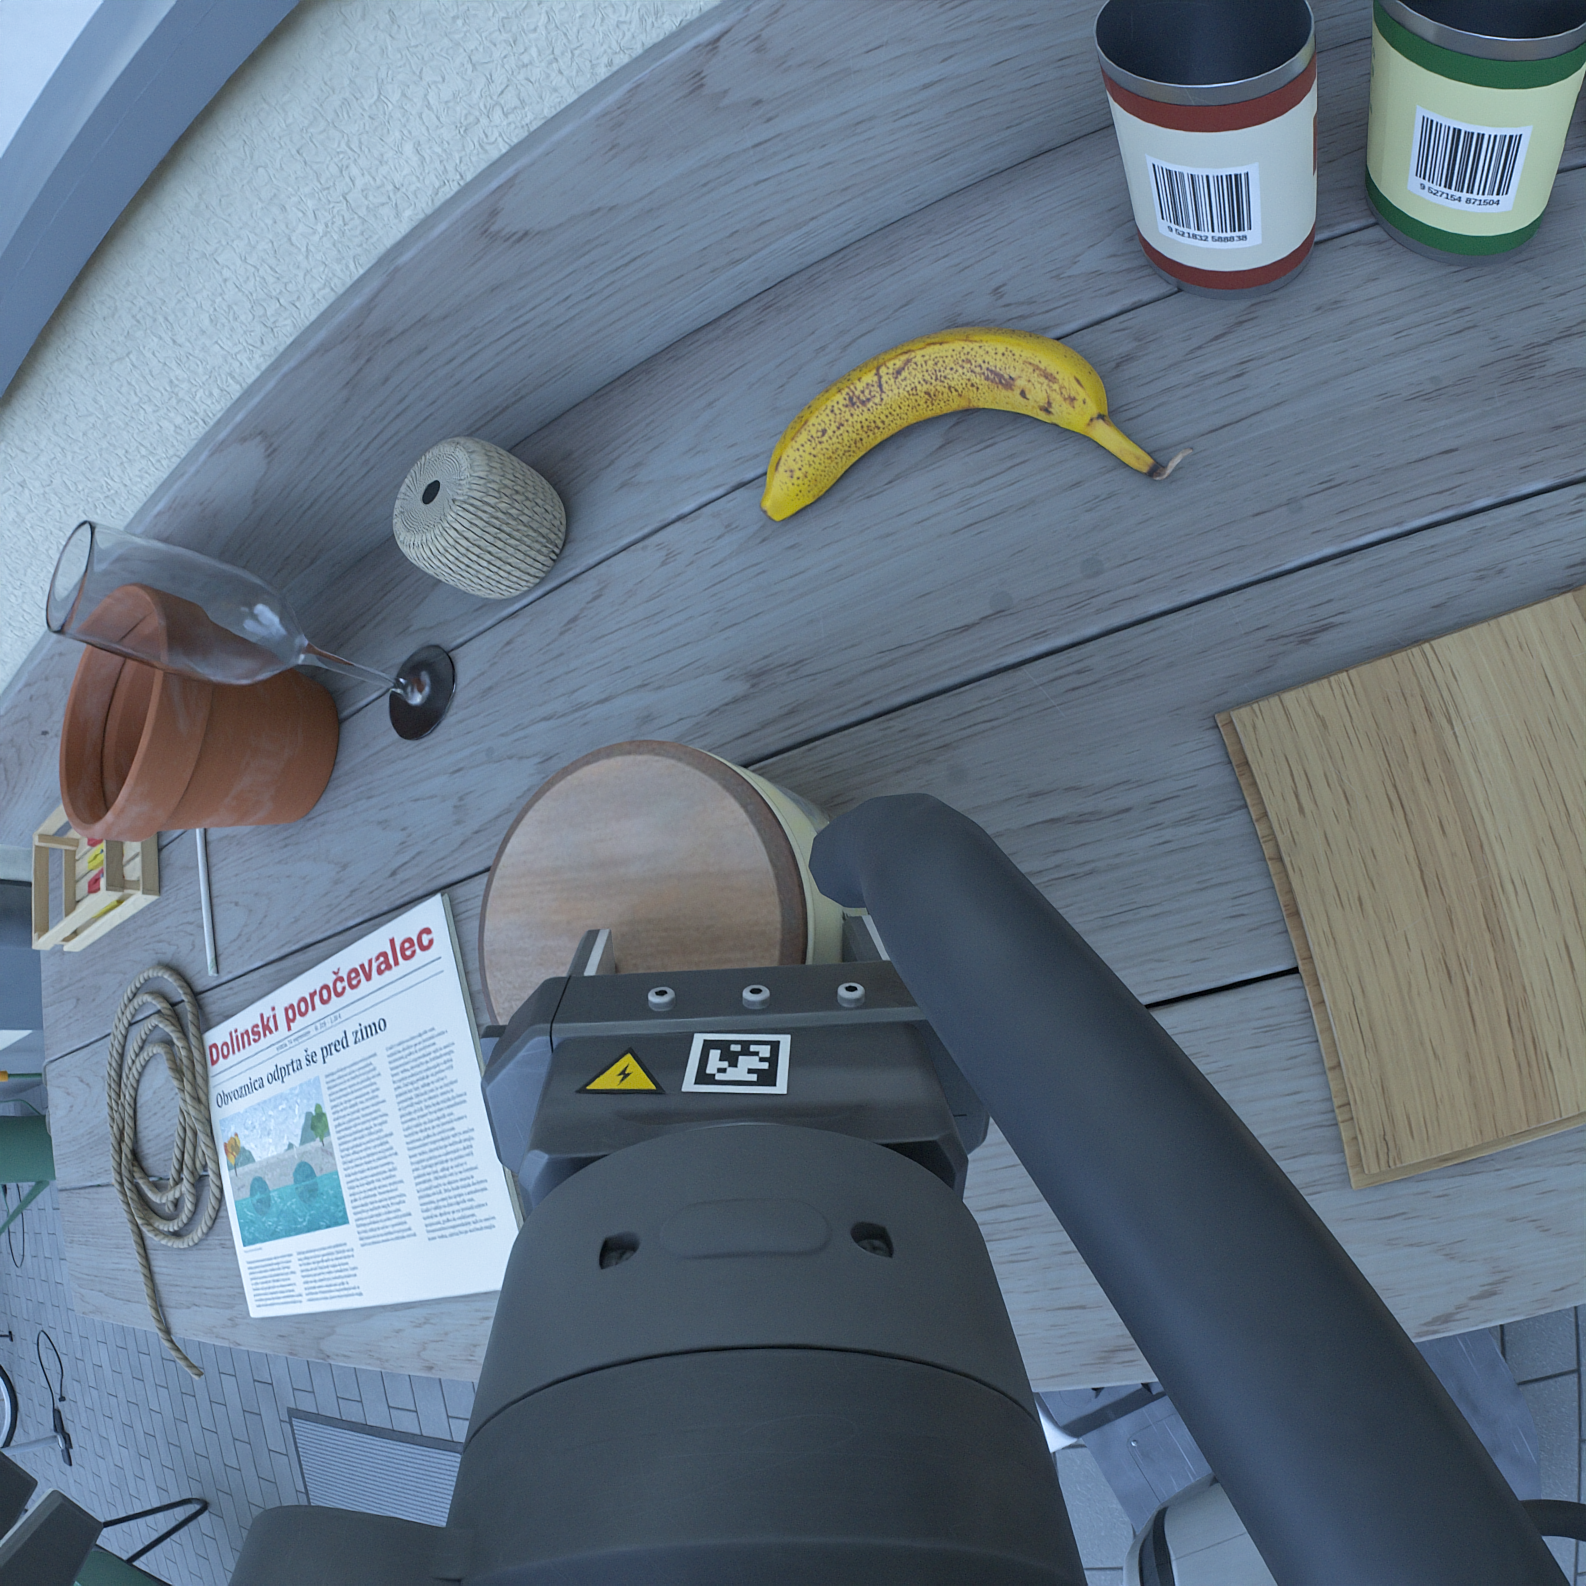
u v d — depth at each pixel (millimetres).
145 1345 2410
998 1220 304
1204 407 274
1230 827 270
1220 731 270
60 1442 2838
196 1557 2258
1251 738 260
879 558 347
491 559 414
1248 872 265
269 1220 545
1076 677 302
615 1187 126
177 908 650
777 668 371
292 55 240
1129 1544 946
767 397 382
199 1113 580
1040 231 309
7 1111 3248
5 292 275
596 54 269
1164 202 235
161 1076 652
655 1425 87
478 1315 441
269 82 248
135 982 672
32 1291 3062
